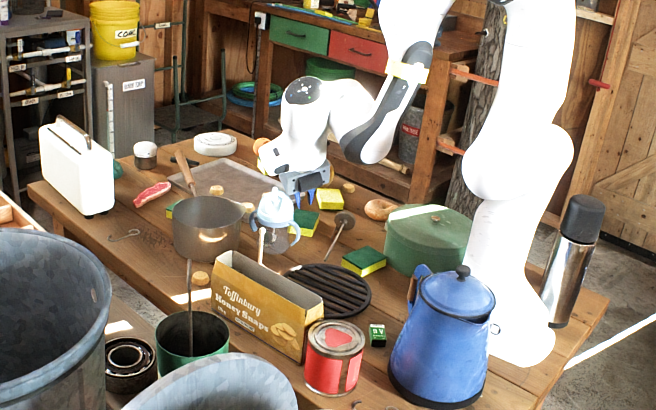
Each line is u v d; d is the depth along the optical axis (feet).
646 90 9.261
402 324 3.668
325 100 3.558
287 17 10.594
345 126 3.584
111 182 4.329
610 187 10.061
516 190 3.081
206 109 12.924
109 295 2.031
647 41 8.970
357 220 4.818
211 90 14.054
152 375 3.073
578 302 4.074
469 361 2.938
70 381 1.825
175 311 3.641
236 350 3.320
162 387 1.652
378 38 9.495
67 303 2.408
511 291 3.474
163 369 2.612
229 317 3.474
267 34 11.158
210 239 3.918
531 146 3.032
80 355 1.812
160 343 2.736
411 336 3.027
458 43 9.632
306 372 3.086
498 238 3.361
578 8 9.303
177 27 12.614
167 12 12.155
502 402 3.123
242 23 13.999
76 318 2.409
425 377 2.974
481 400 3.126
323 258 4.253
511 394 3.185
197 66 12.735
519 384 3.264
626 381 7.023
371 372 3.250
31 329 2.496
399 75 3.315
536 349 3.507
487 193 3.080
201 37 12.398
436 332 2.910
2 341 2.481
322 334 3.058
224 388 1.858
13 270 2.382
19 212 4.187
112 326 3.470
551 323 3.742
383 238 4.604
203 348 2.910
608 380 7.022
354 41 9.856
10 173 8.575
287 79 14.345
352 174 10.769
